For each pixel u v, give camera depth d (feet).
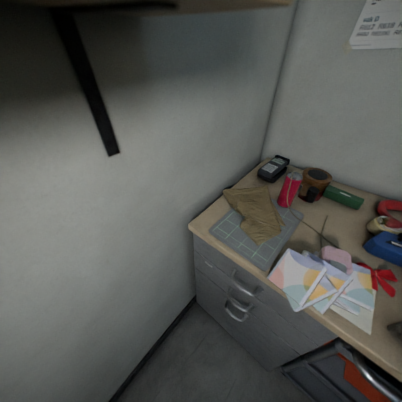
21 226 1.012
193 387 3.223
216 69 1.601
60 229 1.175
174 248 2.431
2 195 0.900
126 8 0.516
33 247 1.104
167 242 2.232
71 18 0.816
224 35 1.508
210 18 1.344
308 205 2.364
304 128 2.699
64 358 1.747
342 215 2.233
